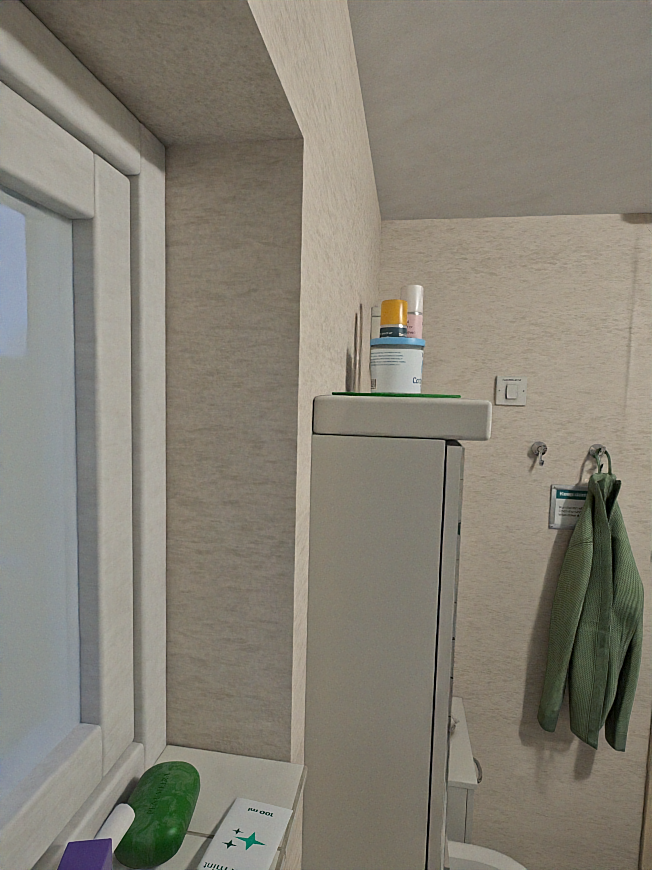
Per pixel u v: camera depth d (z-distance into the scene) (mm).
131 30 319
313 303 524
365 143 977
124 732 453
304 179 459
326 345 616
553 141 1024
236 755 506
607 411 1464
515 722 1583
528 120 948
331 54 570
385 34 729
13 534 341
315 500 547
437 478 524
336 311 687
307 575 552
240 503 488
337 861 578
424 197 1335
